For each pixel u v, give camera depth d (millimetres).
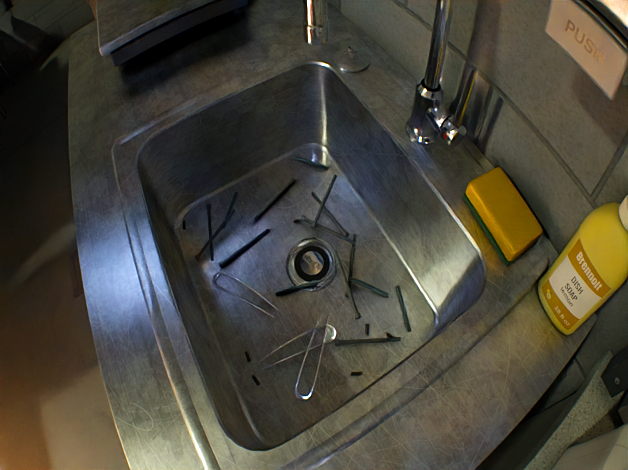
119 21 656
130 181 544
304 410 547
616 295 369
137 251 482
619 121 294
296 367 581
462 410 377
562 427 357
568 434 350
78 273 1508
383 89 622
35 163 1884
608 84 222
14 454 1066
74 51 782
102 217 517
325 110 728
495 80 467
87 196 539
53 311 1416
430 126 538
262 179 758
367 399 389
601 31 206
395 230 657
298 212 718
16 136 2048
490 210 462
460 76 531
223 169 724
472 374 396
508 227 448
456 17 480
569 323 384
